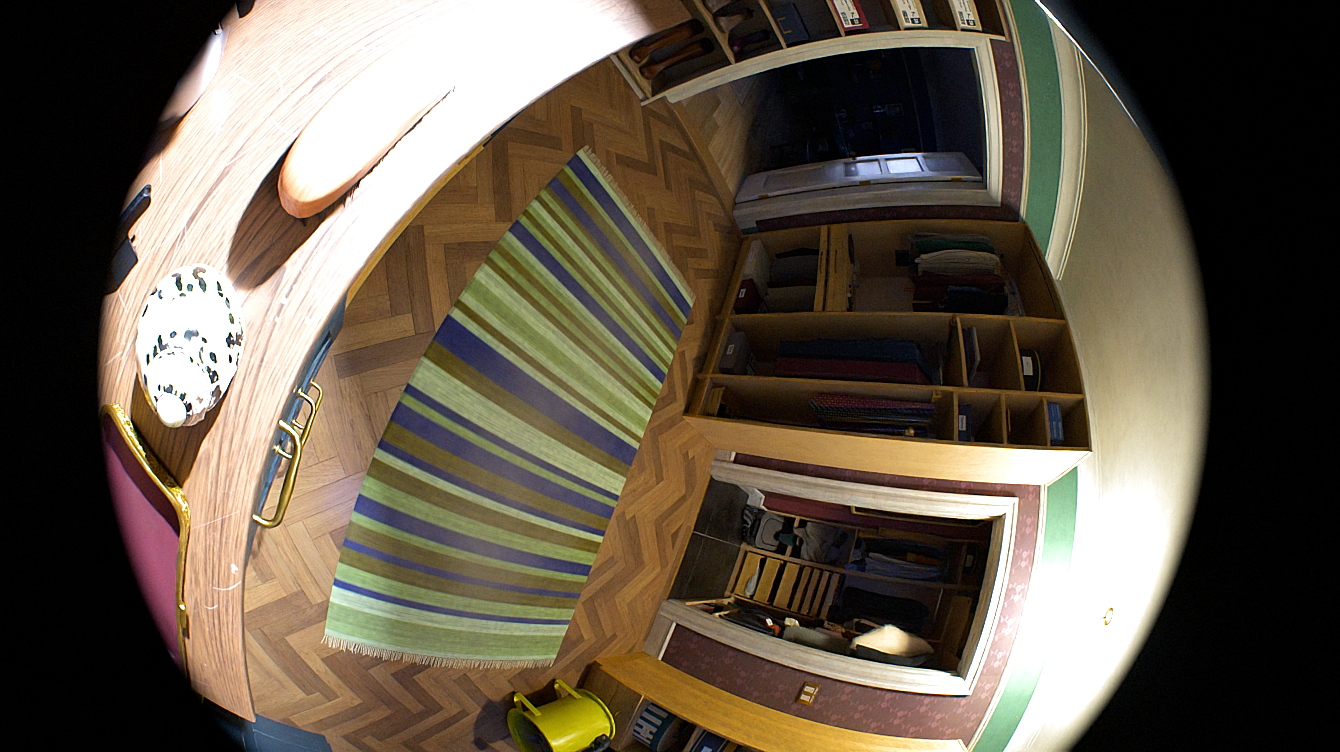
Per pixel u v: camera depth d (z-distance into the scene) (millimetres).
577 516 1459
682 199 2013
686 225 2058
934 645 1666
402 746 562
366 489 762
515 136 1086
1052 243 1177
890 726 866
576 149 1334
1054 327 989
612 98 1465
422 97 132
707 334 2305
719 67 1339
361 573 702
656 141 1779
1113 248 490
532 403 1268
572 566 1432
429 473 940
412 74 120
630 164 1620
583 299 1444
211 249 64
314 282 134
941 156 1682
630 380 1709
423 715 716
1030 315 1402
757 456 2303
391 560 797
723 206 2461
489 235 1076
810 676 1329
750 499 3089
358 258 157
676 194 1960
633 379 1726
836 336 2036
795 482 2040
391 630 737
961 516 1378
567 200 1327
